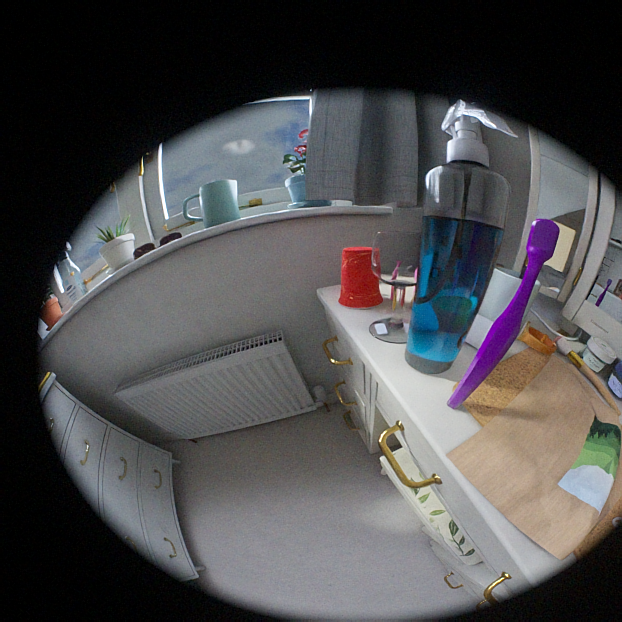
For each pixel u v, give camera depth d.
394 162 0.180
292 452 0.772
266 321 0.530
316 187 0.197
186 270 0.314
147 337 0.364
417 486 0.153
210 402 0.551
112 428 0.298
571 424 0.108
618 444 0.061
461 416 0.151
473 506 0.091
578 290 0.192
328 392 0.935
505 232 0.307
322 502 0.587
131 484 0.237
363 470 0.710
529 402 0.145
